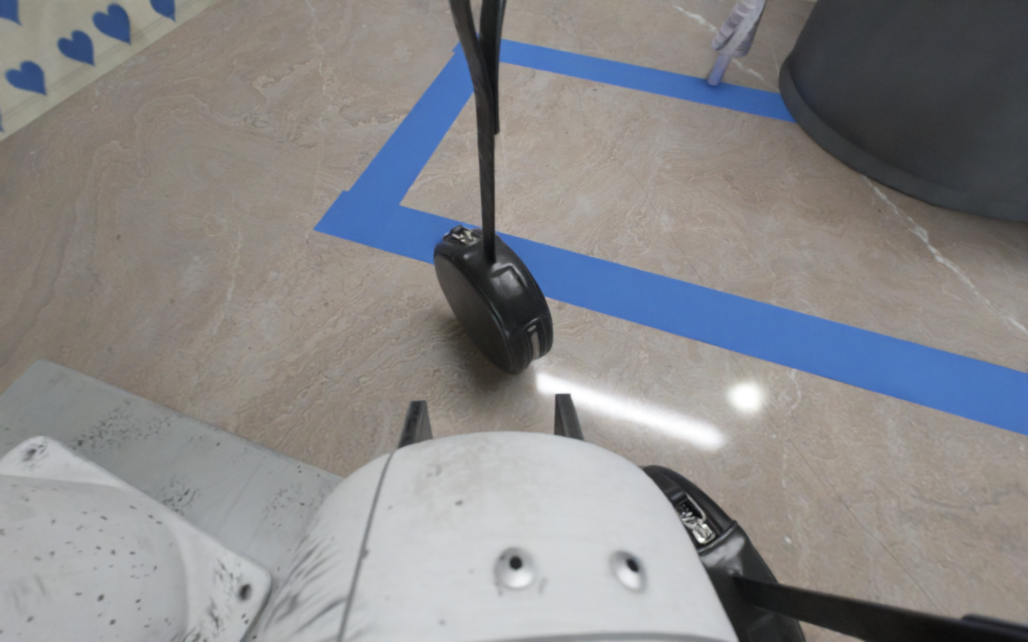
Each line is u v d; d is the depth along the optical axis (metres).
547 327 0.158
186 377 0.196
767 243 0.246
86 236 0.240
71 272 0.227
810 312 0.221
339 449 0.180
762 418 0.191
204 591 0.134
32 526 0.101
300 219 0.250
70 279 0.224
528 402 0.193
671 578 0.052
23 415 0.168
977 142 0.229
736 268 0.236
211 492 0.154
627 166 0.280
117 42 0.329
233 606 0.132
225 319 0.213
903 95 0.239
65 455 0.156
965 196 0.254
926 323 0.219
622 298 0.224
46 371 0.178
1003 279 0.235
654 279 0.231
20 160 0.273
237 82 0.324
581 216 0.255
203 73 0.330
